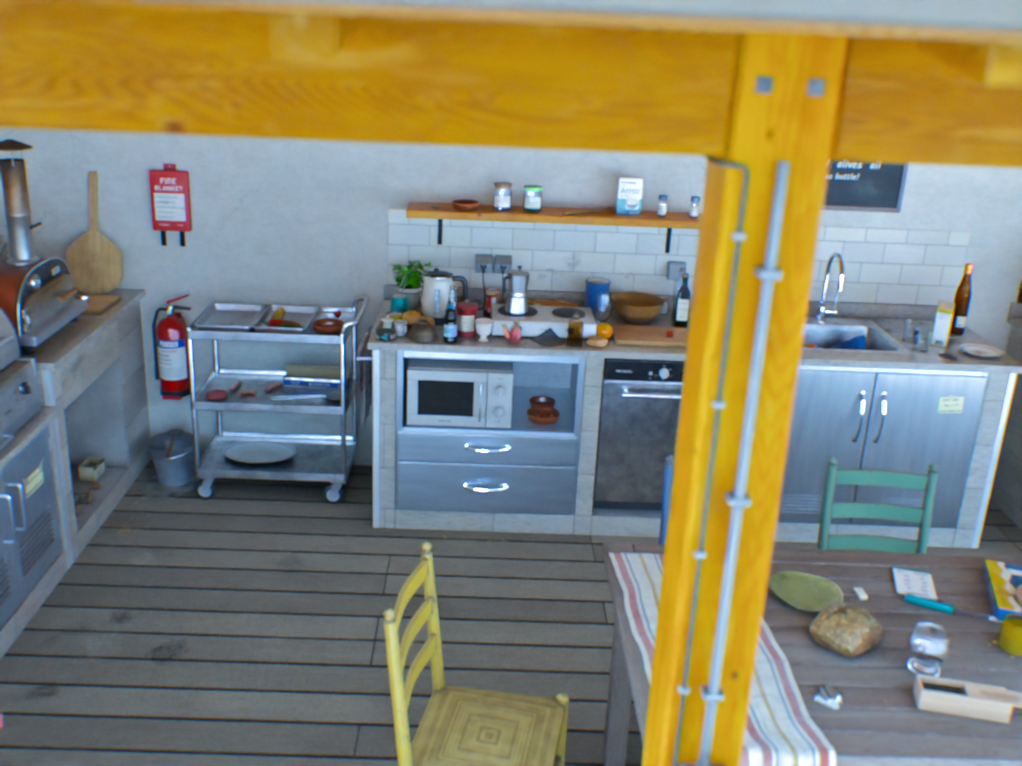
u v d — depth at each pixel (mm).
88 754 3145
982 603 2797
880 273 4867
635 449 4444
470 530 4582
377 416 4393
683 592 1580
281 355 4996
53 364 3861
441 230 4778
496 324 4381
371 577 4183
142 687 3468
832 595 2785
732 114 1347
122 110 1333
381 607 3981
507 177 4712
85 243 4720
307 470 4767
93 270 4737
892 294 4902
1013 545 4675
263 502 4768
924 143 1354
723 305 1425
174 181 4669
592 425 4415
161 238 4775
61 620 3808
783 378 1462
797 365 1460
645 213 4700
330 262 4841
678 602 1592
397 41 1307
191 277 4862
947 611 2737
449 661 3669
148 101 1330
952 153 1359
